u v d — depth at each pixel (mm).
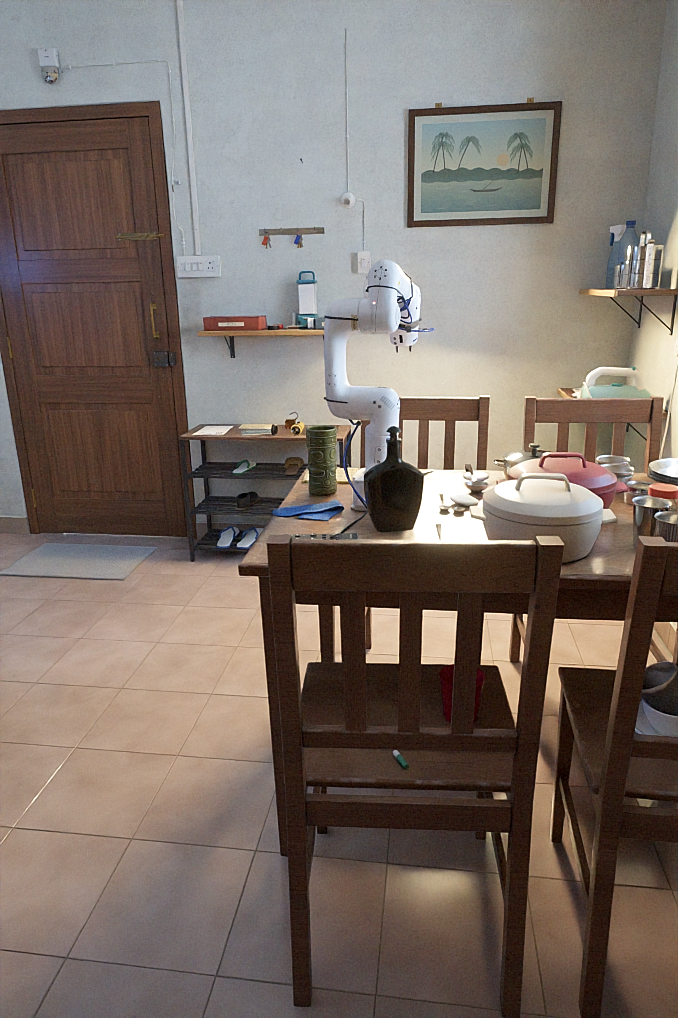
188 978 1312
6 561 3363
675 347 2279
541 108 2782
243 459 3439
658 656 2036
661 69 2683
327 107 2907
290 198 3037
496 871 1537
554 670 2326
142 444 3496
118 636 2613
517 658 2374
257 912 1448
